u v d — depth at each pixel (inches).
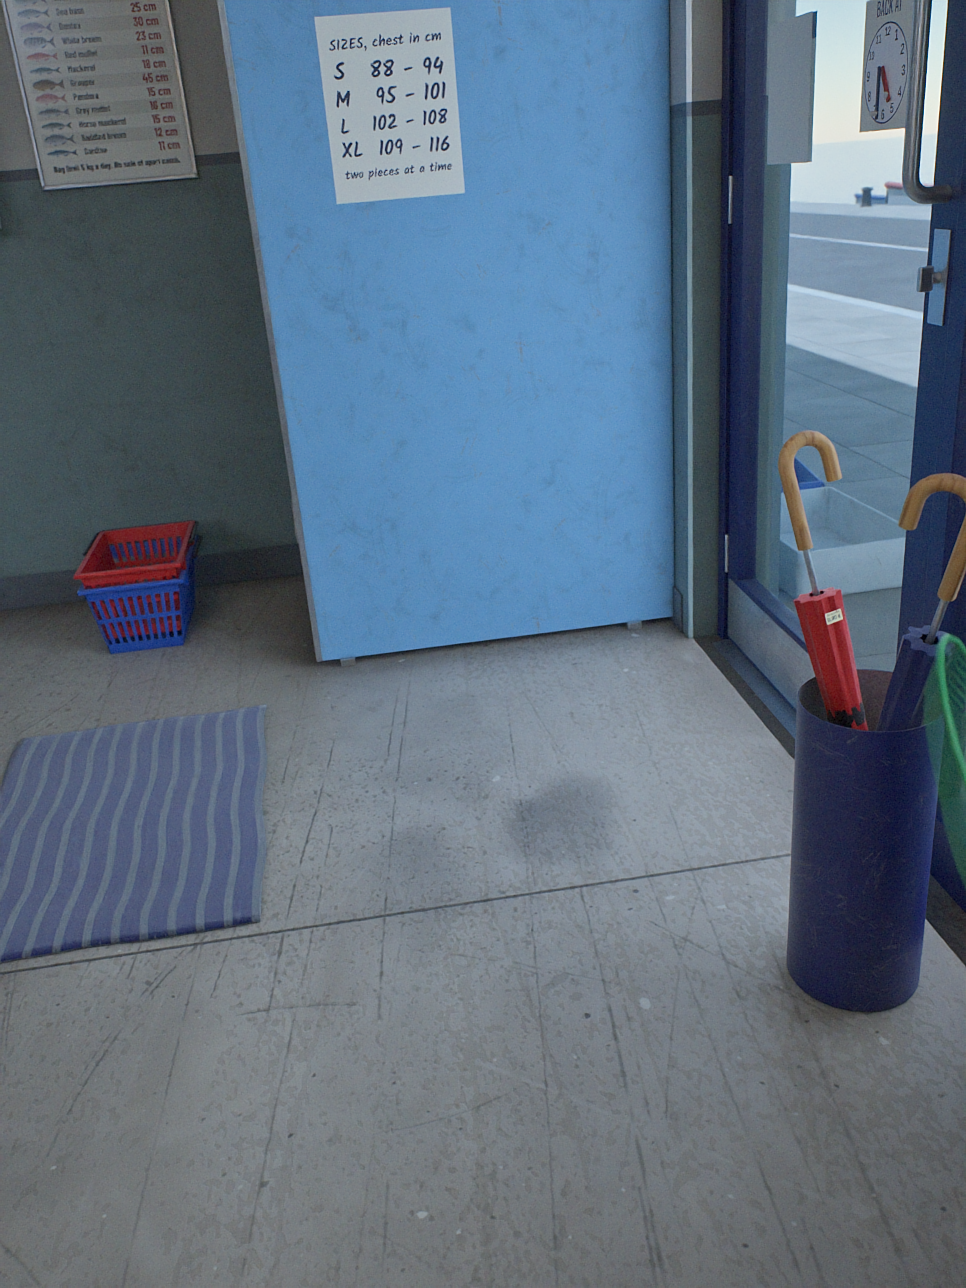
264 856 85.09
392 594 116.05
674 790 89.89
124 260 129.23
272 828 89.35
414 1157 58.32
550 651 117.45
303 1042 66.79
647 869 80.23
